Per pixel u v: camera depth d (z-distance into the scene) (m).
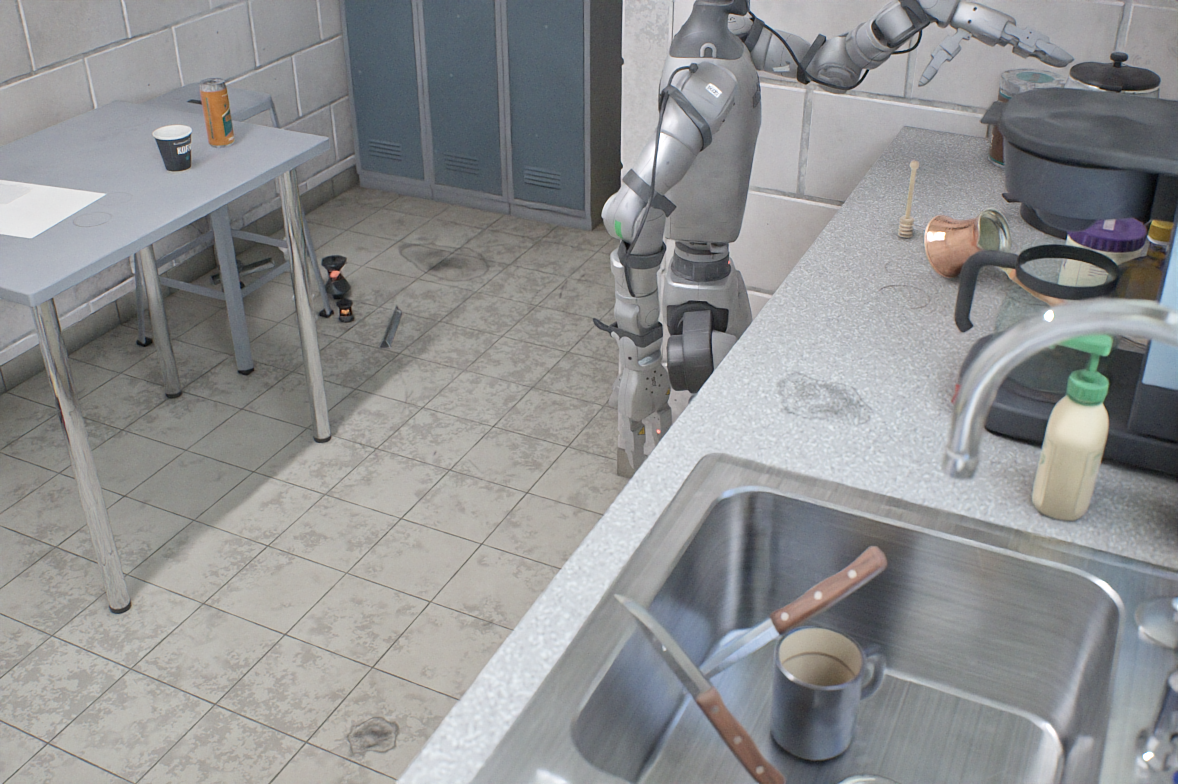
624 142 2.363
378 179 4.203
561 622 1.027
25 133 2.957
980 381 0.813
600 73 3.714
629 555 1.103
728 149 1.733
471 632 2.320
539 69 3.715
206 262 3.645
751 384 1.360
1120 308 0.753
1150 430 1.181
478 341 3.297
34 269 2.003
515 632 1.016
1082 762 0.981
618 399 1.781
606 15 3.661
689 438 1.267
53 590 2.420
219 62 3.516
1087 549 1.102
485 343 3.288
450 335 3.327
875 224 1.739
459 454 2.834
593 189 3.858
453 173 4.039
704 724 1.151
